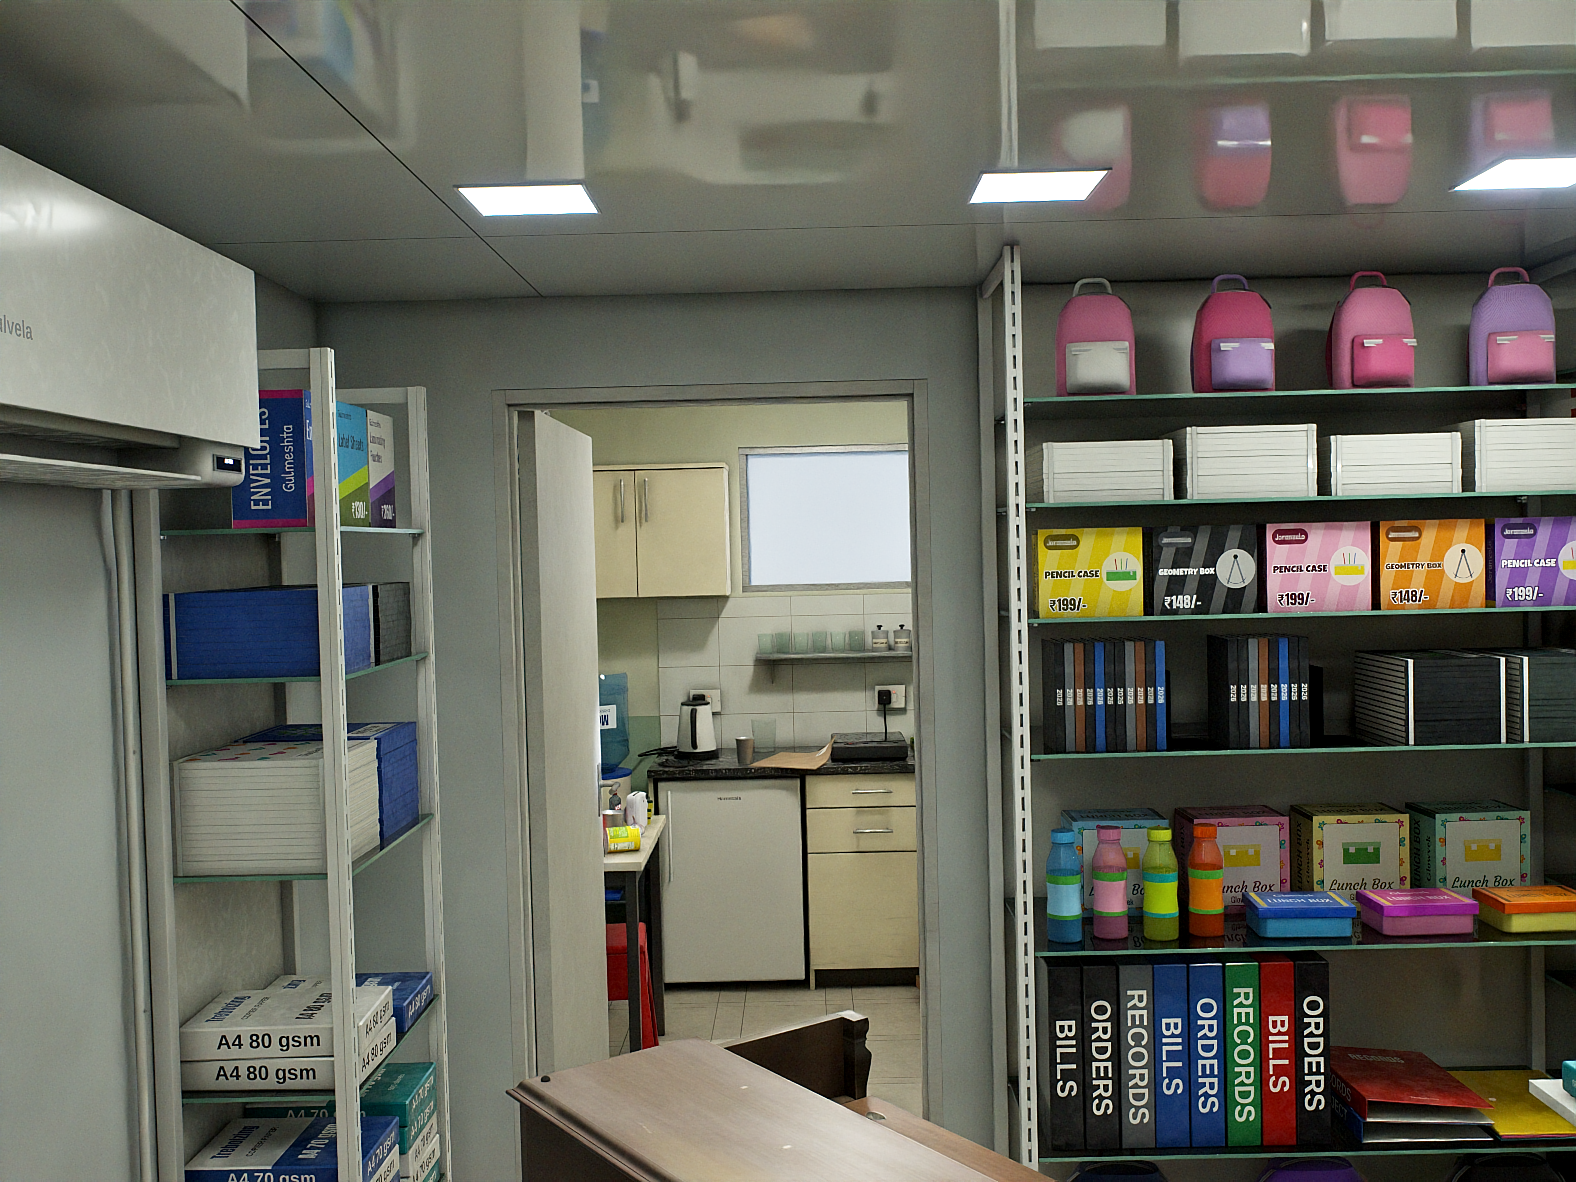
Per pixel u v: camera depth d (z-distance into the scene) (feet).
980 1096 10.721
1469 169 7.478
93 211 5.608
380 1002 8.283
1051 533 9.317
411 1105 8.855
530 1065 10.839
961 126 6.475
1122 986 9.323
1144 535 9.531
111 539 7.355
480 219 8.052
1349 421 10.518
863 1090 7.575
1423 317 10.490
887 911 18.143
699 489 18.781
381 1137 8.255
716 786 18.150
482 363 10.578
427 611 9.451
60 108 5.902
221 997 8.399
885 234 8.705
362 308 10.572
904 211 8.112
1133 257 9.613
